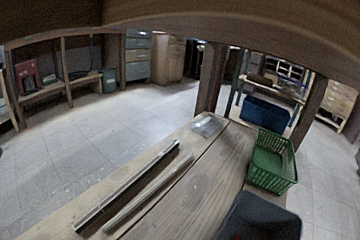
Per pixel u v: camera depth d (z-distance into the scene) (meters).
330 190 0.616
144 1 0.177
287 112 0.968
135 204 0.349
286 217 0.247
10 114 0.694
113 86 1.676
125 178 0.439
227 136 0.712
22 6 0.088
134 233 0.294
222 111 1.522
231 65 2.882
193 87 2.202
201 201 0.397
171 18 0.203
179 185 0.442
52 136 0.863
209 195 0.417
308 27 0.083
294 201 0.596
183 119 1.276
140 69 1.848
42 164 0.631
